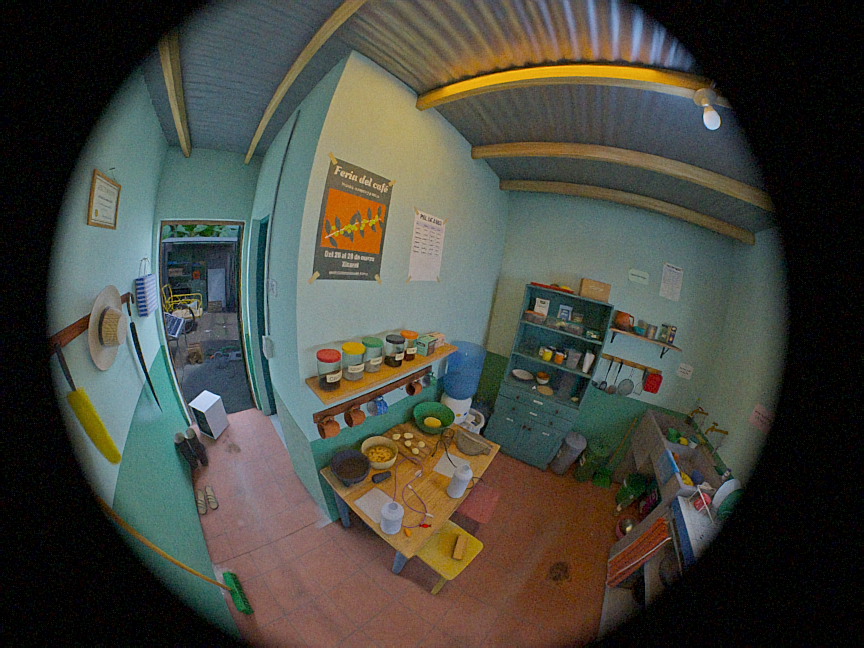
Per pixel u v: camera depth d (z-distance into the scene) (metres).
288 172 0.757
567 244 1.693
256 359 1.760
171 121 0.417
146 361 0.674
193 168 0.911
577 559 0.592
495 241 1.903
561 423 1.509
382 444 1.114
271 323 0.967
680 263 0.933
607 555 0.505
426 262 1.176
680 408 0.899
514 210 1.987
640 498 0.856
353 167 0.693
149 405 0.572
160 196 0.749
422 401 1.514
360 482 0.840
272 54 0.356
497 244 1.959
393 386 1.180
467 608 0.441
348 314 0.862
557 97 0.551
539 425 1.645
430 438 1.239
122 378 0.355
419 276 1.158
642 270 1.227
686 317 0.924
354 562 0.731
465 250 1.487
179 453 0.761
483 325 2.115
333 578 0.576
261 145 1.178
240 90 0.497
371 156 0.735
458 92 0.646
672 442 0.660
